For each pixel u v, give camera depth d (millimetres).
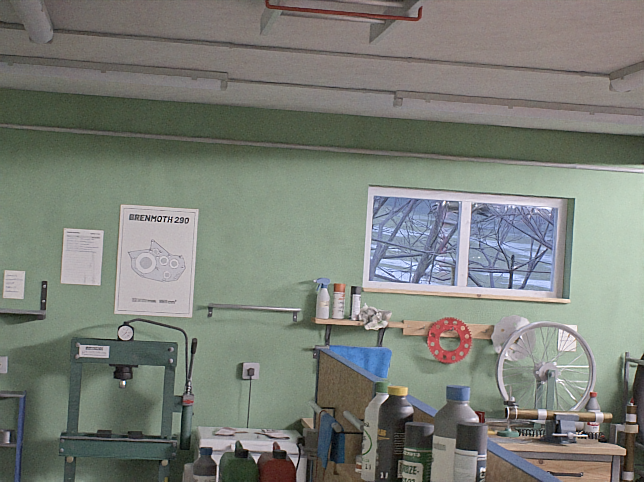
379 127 7277
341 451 3882
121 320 7081
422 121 7311
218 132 7154
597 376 7450
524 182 7392
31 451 7015
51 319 7030
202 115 7142
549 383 7092
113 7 4384
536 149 7402
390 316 7154
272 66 5548
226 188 7160
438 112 6891
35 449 7018
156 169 7107
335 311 7150
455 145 7337
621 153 7471
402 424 3087
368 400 3853
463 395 2461
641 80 4868
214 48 5146
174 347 6782
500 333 7298
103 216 7068
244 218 7173
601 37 4398
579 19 4105
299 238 7215
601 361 7453
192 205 7134
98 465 7063
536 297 7396
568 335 7220
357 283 7260
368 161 7269
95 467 7061
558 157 7419
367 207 7400
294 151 7211
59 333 7035
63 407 7038
